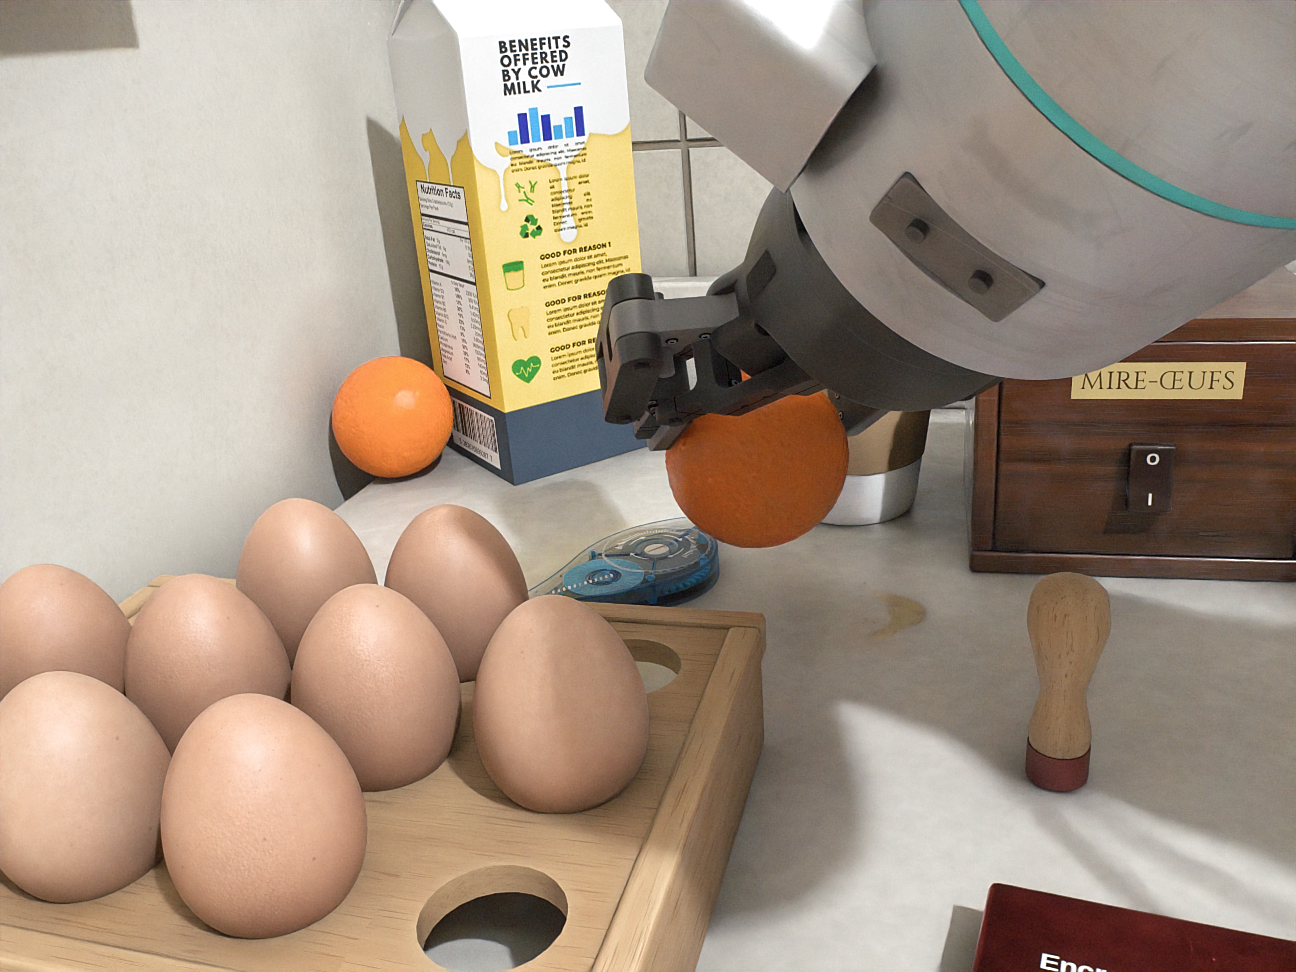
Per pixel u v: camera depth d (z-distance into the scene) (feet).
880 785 1.106
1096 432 1.395
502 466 1.947
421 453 1.936
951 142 0.575
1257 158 0.478
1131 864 0.975
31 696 0.817
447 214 1.863
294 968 0.762
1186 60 0.449
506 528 1.764
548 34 1.739
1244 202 0.509
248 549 1.117
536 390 1.899
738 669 1.067
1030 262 0.604
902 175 0.624
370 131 2.098
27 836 0.797
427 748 0.934
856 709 1.231
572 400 1.944
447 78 1.730
